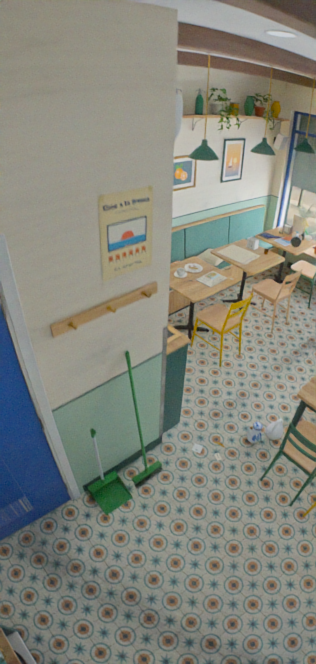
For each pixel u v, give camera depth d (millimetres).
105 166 1326
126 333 1957
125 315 1876
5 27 788
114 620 1860
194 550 2254
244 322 4340
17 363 1569
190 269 3831
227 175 4323
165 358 2336
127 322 1915
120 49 1058
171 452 2918
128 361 2049
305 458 2330
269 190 5092
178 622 1853
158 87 1250
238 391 3455
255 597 1959
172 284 3588
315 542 2233
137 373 2225
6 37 811
